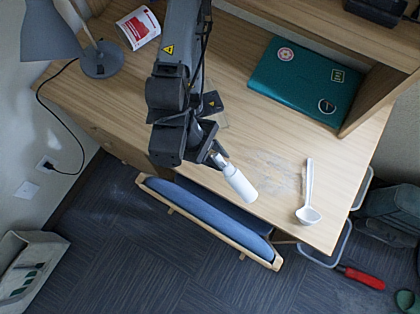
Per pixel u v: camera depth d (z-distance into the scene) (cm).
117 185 163.4
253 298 145.8
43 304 145.3
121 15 105.3
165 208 159.5
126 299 145.8
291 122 92.4
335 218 83.3
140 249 153.0
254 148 89.8
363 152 89.3
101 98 95.1
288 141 90.5
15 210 122.0
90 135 137.2
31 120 105.5
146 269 150.0
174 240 154.4
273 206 84.4
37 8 58.3
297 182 86.5
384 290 146.9
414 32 54.5
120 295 146.3
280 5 59.9
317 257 144.5
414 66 56.4
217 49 100.8
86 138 143.6
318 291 146.7
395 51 55.7
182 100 51.0
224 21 104.4
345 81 94.7
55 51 58.8
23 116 101.3
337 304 145.0
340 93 93.4
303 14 59.0
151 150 50.0
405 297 143.8
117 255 152.1
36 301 145.7
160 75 47.3
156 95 47.2
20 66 90.7
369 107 73.4
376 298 145.8
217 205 115.3
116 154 150.3
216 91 93.4
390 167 140.0
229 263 150.8
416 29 54.7
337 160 88.6
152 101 48.0
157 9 106.1
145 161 117.5
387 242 146.5
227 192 85.7
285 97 93.0
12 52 86.1
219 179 86.8
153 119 50.8
